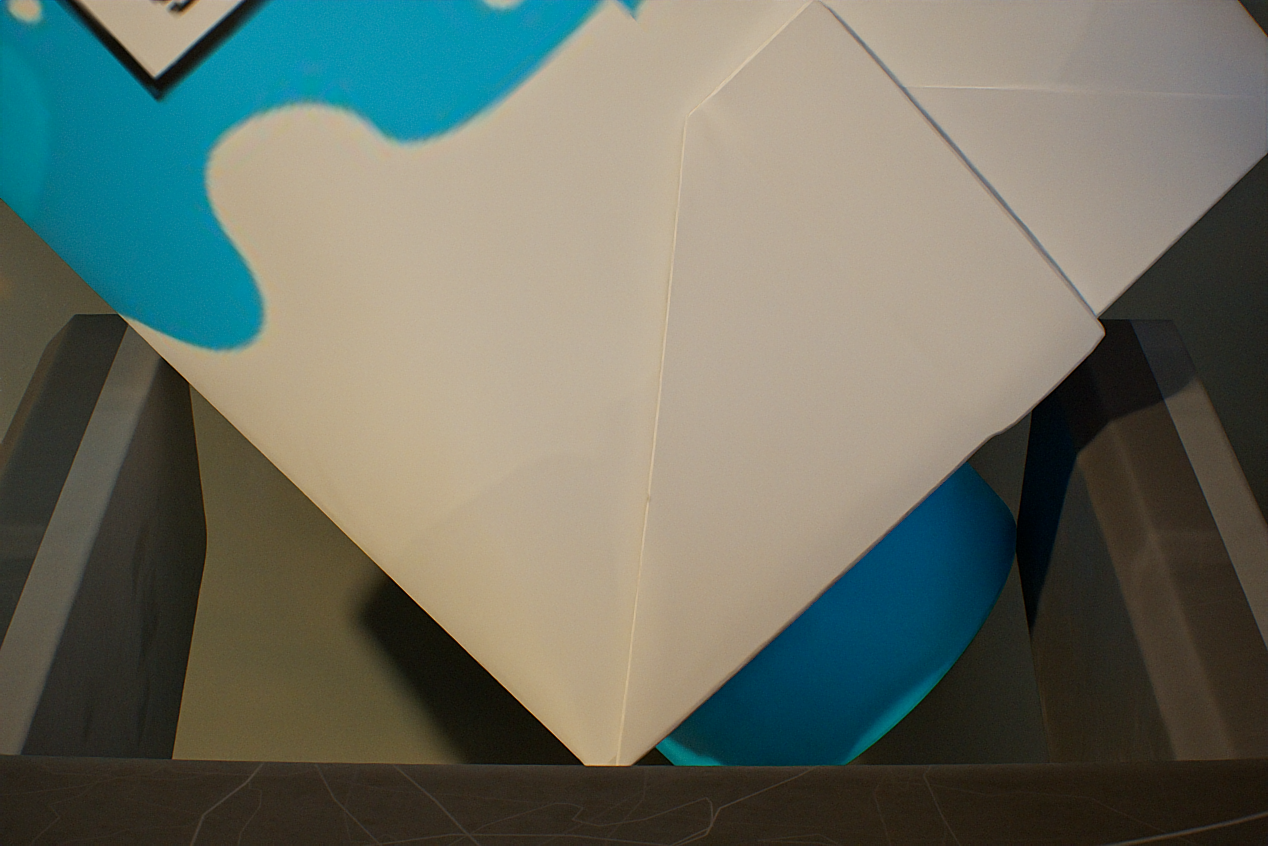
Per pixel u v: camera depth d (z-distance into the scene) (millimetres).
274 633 189
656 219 128
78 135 130
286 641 189
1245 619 123
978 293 131
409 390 130
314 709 190
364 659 191
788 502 134
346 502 140
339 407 134
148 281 137
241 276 131
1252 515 132
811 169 127
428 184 125
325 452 138
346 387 133
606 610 135
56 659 120
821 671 152
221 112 124
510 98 124
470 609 137
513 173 126
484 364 129
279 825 92
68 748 122
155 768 95
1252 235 205
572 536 133
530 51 124
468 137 125
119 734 136
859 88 126
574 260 128
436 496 133
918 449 134
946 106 129
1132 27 130
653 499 132
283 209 127
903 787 94
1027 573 159
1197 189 134
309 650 190
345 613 190
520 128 125
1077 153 131
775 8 125
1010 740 204
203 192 128
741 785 94
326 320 130
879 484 135
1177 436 140
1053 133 131
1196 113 132
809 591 136
